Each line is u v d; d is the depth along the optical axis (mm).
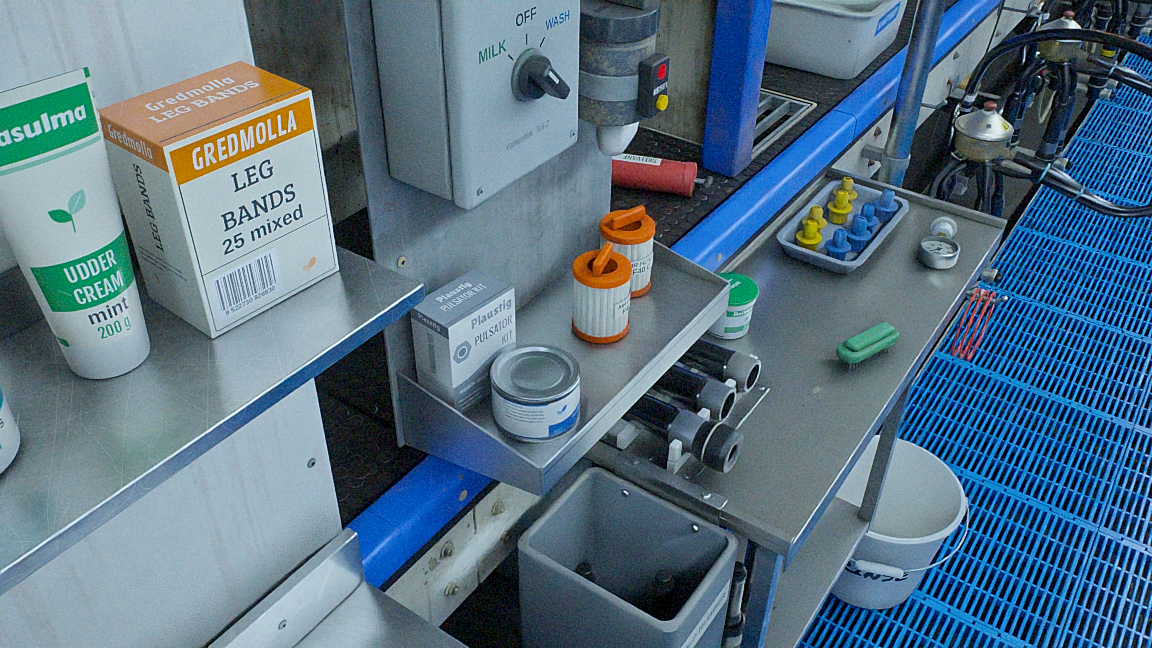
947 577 2117
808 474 1242
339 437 1195
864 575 1968
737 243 1553
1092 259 3188
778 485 1226
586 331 1089
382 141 848
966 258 1654
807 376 1397
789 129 1906
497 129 817
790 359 1428
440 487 1072
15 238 508
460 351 949
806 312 1522
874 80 1989
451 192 834
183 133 536
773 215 1690
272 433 837
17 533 477
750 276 1599
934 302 1549
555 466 946
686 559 1236
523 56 804
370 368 1301
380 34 786
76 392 560
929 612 2063
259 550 878
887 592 1996
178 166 535
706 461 1200
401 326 965
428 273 971
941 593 2082
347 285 650
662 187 1663
